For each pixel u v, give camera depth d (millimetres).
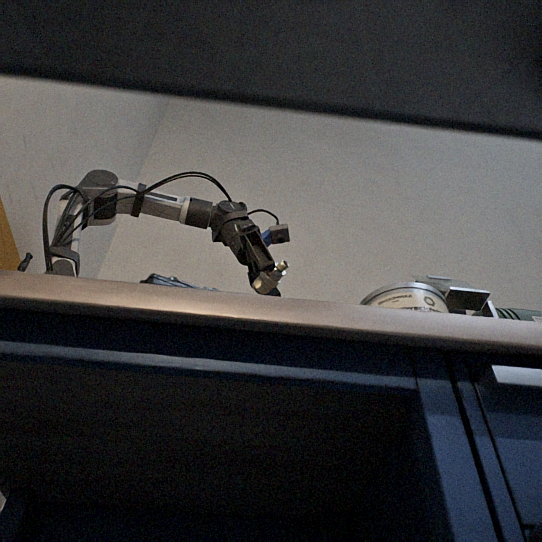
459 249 1686
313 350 536
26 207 896
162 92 199
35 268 963
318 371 516
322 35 182
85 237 1250
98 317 535
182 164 1875
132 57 189
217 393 637
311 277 1493
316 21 179
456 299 748
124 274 1409
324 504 880
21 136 848
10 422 702
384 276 1537
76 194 850
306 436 710
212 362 509
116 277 1397
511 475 455
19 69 194
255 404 654
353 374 519
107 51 188
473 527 416
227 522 909
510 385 529
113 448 750
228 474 803
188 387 629
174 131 2056
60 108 1005
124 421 692
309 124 2252
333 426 689
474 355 558
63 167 1054
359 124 2314
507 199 1969
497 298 1523
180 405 660
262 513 915
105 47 187
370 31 181
